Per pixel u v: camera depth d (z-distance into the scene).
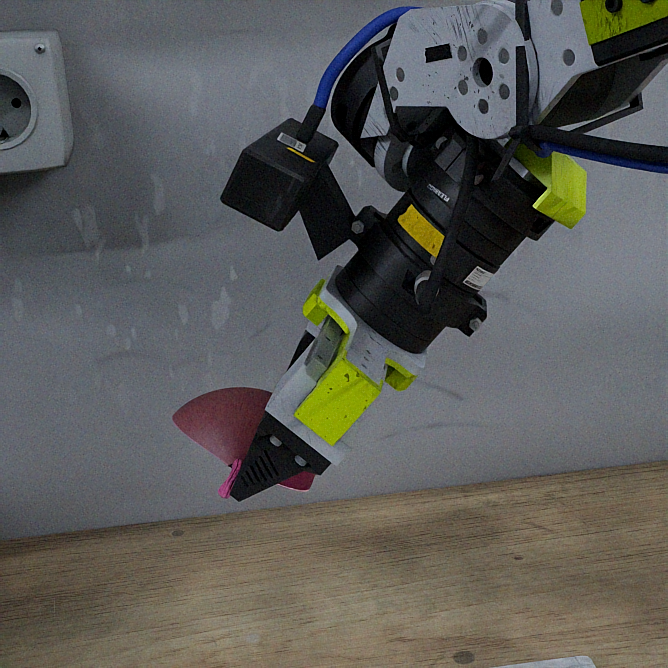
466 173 0.475
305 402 0.468
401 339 0.527
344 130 0.556
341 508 0.796
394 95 0.509
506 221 0.499
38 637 0.669
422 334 0.529
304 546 0.751
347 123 0.549
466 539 0.748
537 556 0.723
